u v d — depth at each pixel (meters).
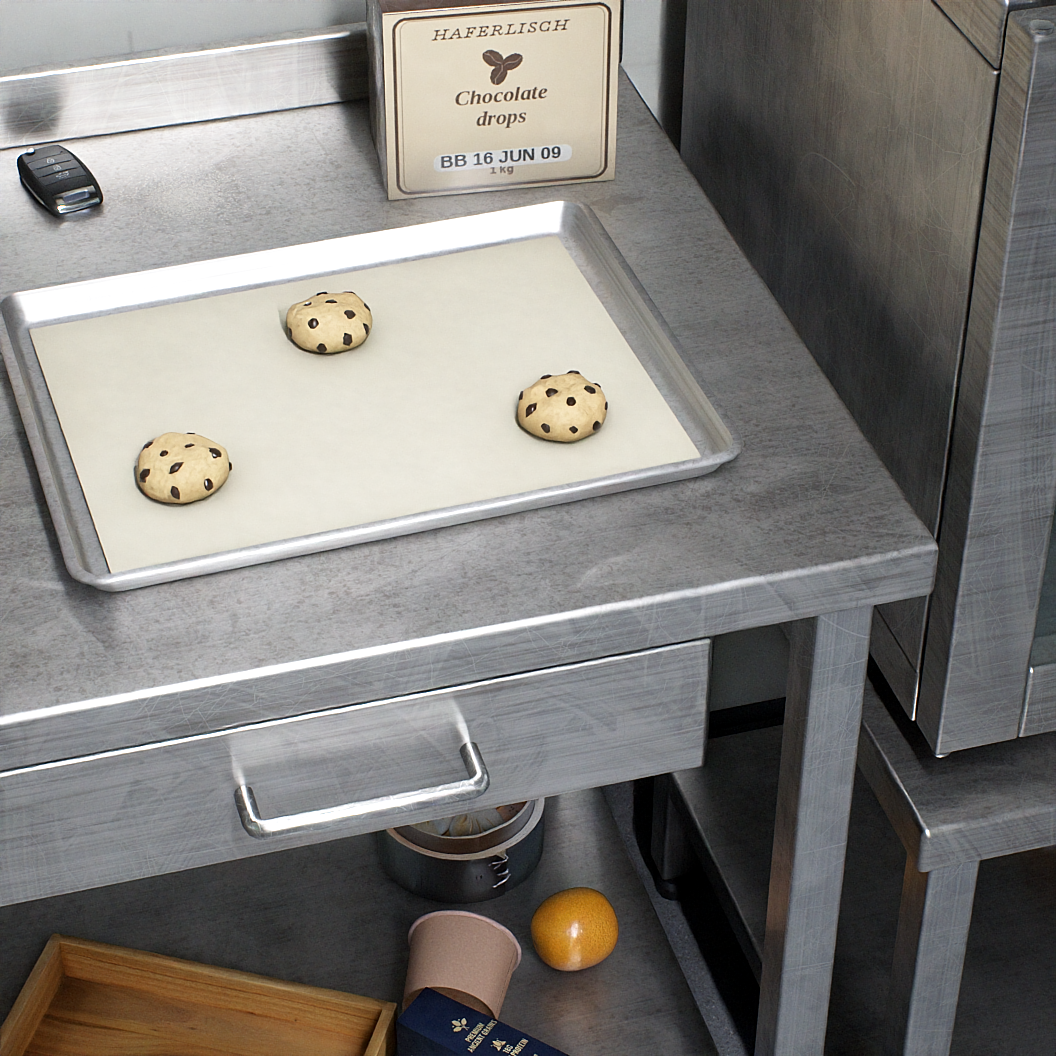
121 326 1.773
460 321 1.779
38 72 1.939
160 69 1.963
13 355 1.715
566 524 1.611
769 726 2.644
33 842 1.538
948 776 1.812
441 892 2.313
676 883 2.590
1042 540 1.685
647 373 1.735
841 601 1.599
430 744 1.580
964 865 1.846
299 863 2.359
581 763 1.626
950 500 1.677
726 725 2.621
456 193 1.917
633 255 1.853
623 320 1.784
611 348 1.754
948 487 1.677
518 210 1.862
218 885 2.337
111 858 1.563
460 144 1.892
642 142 1.978
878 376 1.761
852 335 1.795
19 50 1.978
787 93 1.839
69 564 1.544
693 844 2.446
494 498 1.595
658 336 1.743
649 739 1.630
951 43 1.554
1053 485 1.658
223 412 1.695
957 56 1.549
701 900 2.598
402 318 1.782
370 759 1.574
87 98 1.961
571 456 1.658
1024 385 1.600
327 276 1.823
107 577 1.535
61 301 1.785
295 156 1.961
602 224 1.886
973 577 1.687
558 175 1.923
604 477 1.612
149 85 1.969
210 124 1.998
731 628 1.587
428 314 1.785
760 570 1.576
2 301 1.766
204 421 1.687
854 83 1.714
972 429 1.623
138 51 2.006
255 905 2.318
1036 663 1.762
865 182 1.724
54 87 1.948
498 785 1.617
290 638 1.526
